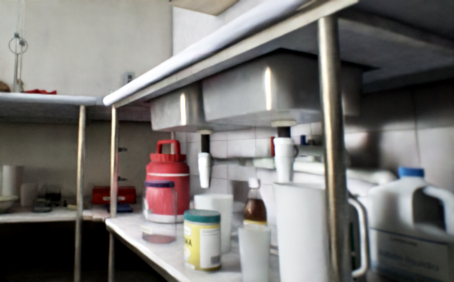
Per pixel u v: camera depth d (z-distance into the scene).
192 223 0.776
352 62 0.778
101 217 1.412
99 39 2.168
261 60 0.730
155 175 1.319
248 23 0.562
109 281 1.357
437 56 0.702
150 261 0.922
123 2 2.230
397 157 0.897
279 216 0.625
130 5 2.238
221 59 0.681
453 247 0.633
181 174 1.311
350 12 0.472
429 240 0.656
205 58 0.741
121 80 2.168
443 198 0.674
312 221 0.570
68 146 2.054
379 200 0.750
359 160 0.996
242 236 1.098
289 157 0.867
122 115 1.858
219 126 1.112
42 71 2.070
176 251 0.920
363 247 0.529
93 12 2.179
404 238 0.698
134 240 1.039
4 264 1.678
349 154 0.986
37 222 1.970
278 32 0.533
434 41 0.570
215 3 1.617
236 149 1.555
